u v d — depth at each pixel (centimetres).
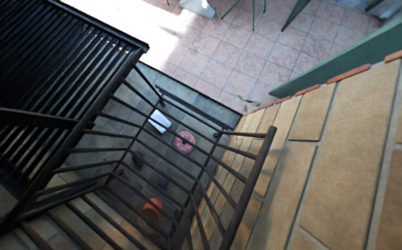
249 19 170.7
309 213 15.4
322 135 19.1
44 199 36.4
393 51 63.4
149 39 170.8
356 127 15.4
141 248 32.8
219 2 181.3
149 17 180.9
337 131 17.2
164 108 61.9
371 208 11.4
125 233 33.9
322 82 97.8
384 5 152.3
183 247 44.5
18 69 45.1
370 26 158.1
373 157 12.8
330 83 22.2
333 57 78.4
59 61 45.1
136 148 57.7
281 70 149.0
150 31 174.2
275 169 24.1
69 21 48.5
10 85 43.3
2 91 41.8
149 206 45.3
